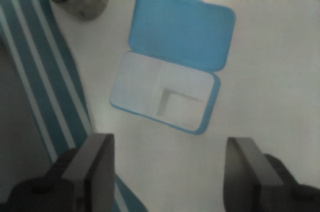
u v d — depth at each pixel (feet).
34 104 1.177
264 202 0.260
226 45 0.925
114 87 1.010
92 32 1.120
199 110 0.955
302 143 0.861
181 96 0.979
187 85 0.931
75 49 1.136
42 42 1.196
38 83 1.181
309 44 0.882
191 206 0.941
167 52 1.002
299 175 0.855
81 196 0.261
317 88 0.863
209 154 0.943
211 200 0.924
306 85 0.874
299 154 0.861
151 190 0.987
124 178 1.020
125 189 1.021
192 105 0.964
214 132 0.945
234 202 0.324
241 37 0.947
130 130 1.033
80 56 1.126
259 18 0.935
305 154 0.856
